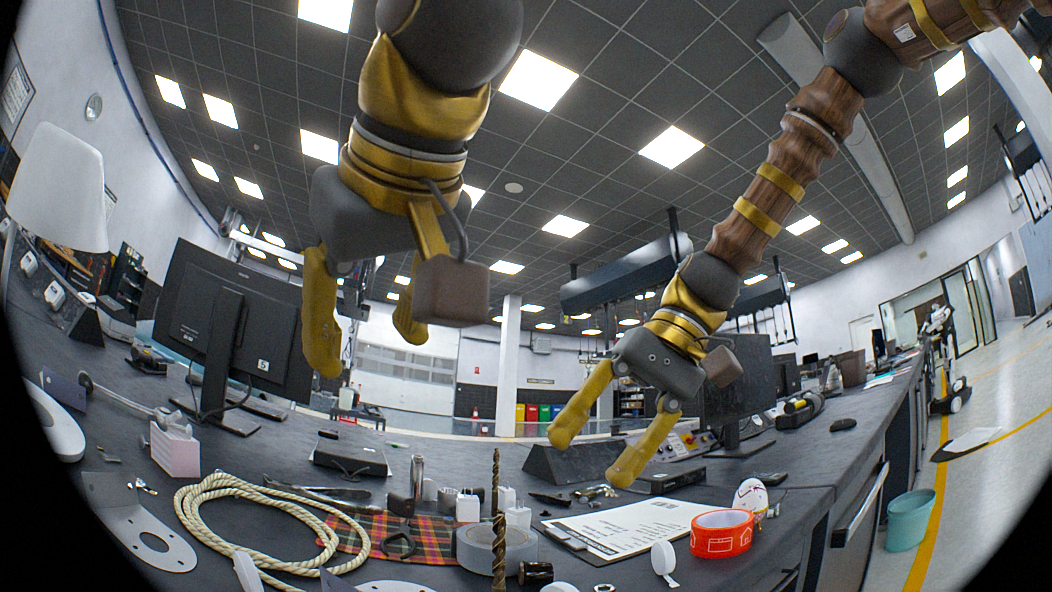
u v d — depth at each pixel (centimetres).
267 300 69.6
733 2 238.1
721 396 92.6
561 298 671.7
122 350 37.6
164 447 14.9
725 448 92.0
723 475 65.1
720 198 491.2
